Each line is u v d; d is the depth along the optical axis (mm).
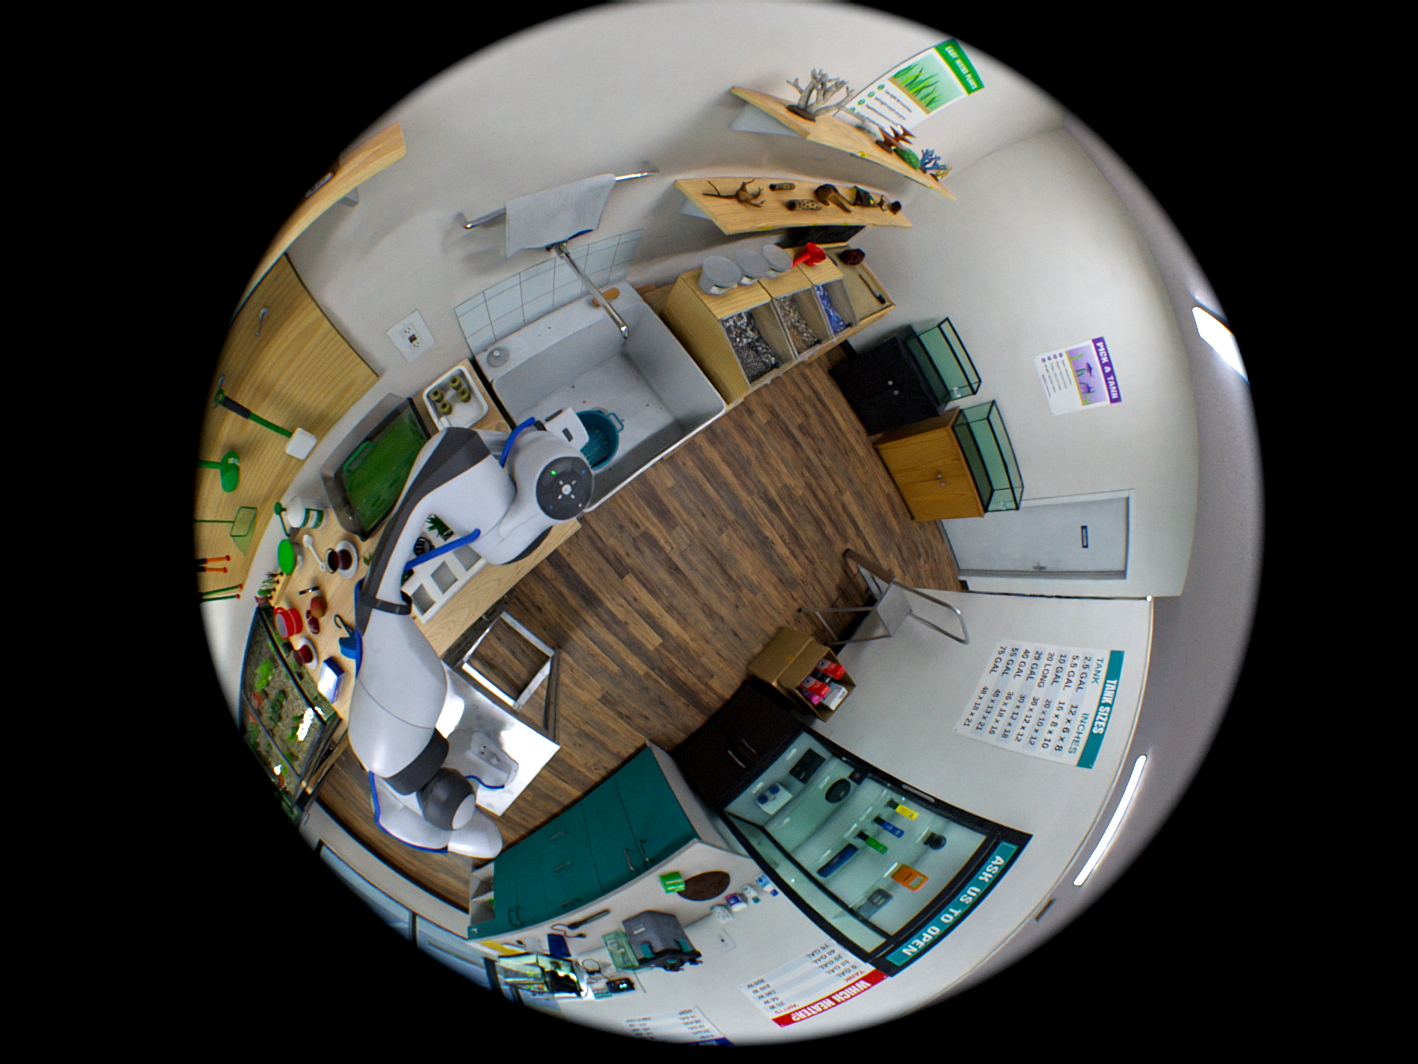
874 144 452
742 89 245
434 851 171
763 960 432
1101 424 1179
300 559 354
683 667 1794
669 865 774
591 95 164
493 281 510
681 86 212
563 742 1443
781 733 1392
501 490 308
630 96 203
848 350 2513
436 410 617
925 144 554
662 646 1752
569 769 1428
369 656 169
